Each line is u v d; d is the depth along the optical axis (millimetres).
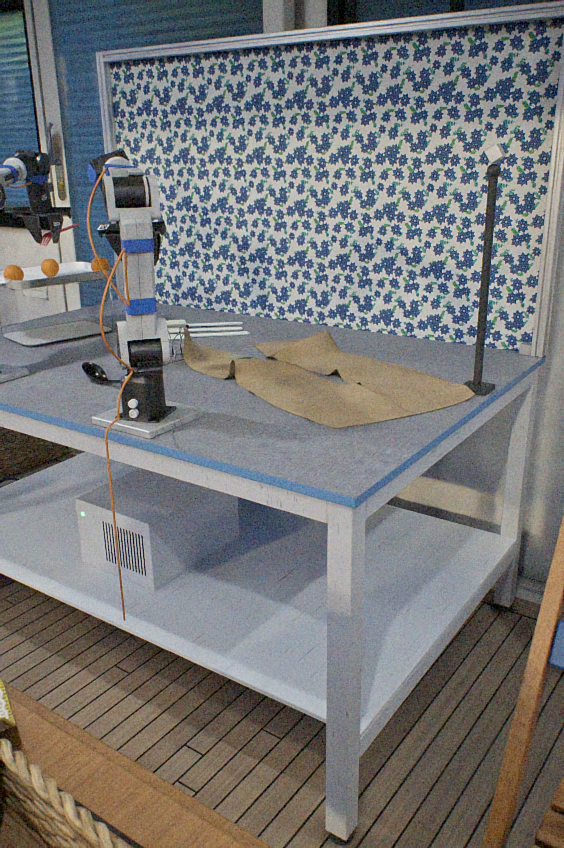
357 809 1424
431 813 1484
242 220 2289
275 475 1228
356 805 1415
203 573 1885
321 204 2121
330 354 1913
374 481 1201
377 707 1429
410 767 1594
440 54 1820
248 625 1678
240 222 2296
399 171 1964
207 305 2467
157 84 2319
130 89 2384
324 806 1504
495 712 1744
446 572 1873
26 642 2016
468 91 1808
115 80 2407
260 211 2243
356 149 2014
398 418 1473
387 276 2072
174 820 589
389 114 1934
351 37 1911
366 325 2154
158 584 1816
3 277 2116
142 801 607
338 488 1178
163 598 1783
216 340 2081
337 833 1412
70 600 1781
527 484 2192
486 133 1813
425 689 1821
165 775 1584
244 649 1599
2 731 682
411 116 1904
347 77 1969
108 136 2454
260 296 2335
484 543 2005
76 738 674
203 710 1764
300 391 1629
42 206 1983
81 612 2142
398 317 2089
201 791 1543
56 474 2468
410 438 1373
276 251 2253
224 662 1559
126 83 2386
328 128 2041
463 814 1481
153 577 1796
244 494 1289
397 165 1962
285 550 1985
